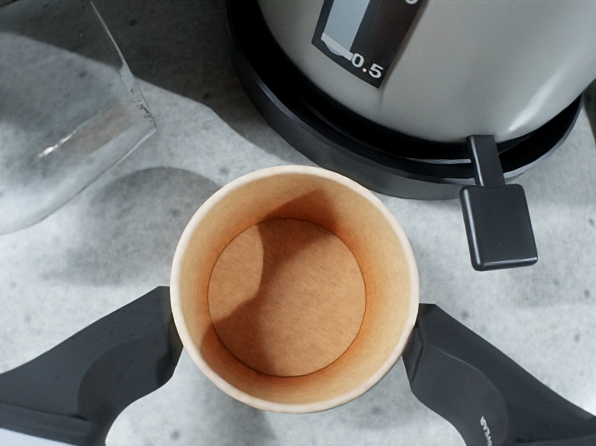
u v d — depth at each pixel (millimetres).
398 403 157
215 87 183
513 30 98
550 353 169
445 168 165
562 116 178
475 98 125
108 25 187
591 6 87
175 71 184
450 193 170
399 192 172
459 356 108
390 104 138
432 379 115
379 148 168
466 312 170
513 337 169
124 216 164
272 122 174
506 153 173
